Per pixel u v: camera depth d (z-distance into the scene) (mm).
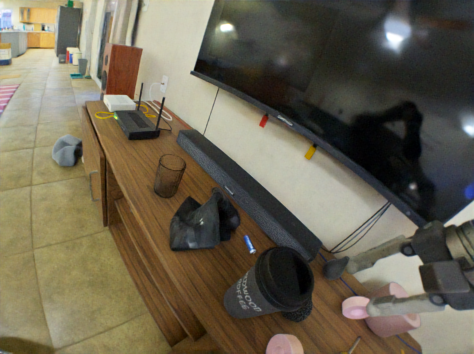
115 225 806
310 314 261
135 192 447
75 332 444
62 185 992
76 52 3828
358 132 310
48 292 522
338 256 442
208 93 842
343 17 265
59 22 4102
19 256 580
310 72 377
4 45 2778
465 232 59
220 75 629
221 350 211
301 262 209
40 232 713
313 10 315
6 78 2316
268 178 657
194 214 399
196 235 335
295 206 574
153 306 555
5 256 549
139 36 1339
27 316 416
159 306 561
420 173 203
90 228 835
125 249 722
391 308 110
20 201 794
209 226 341
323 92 362
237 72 566
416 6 141
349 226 416
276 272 190
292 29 378
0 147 1046
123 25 1313
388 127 251
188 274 308
